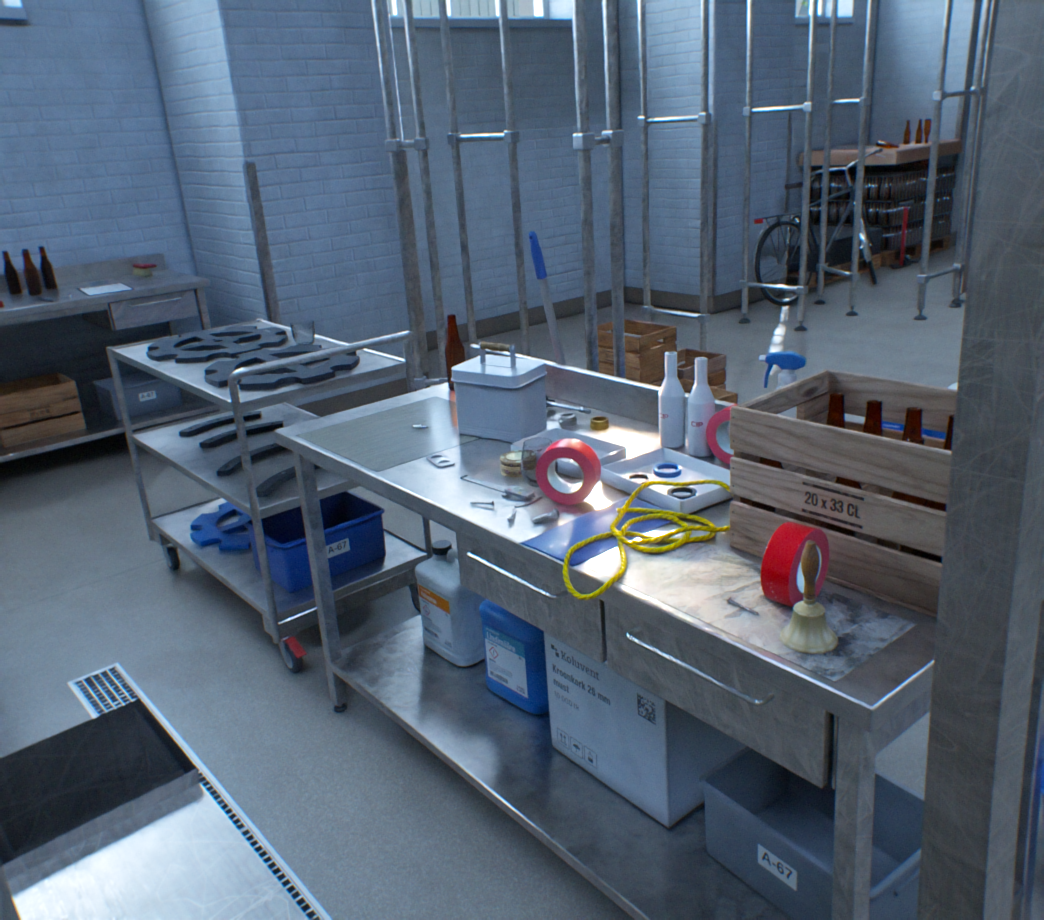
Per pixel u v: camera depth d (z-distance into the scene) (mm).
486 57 6990
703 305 6235
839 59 9727
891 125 10143
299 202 5232
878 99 10179
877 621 1453
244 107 4933
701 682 1538
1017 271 604
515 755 2328
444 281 7168
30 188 5279
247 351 3343
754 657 1395
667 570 1649
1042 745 1799
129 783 319
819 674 1331
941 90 6547
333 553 3191
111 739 311
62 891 248
